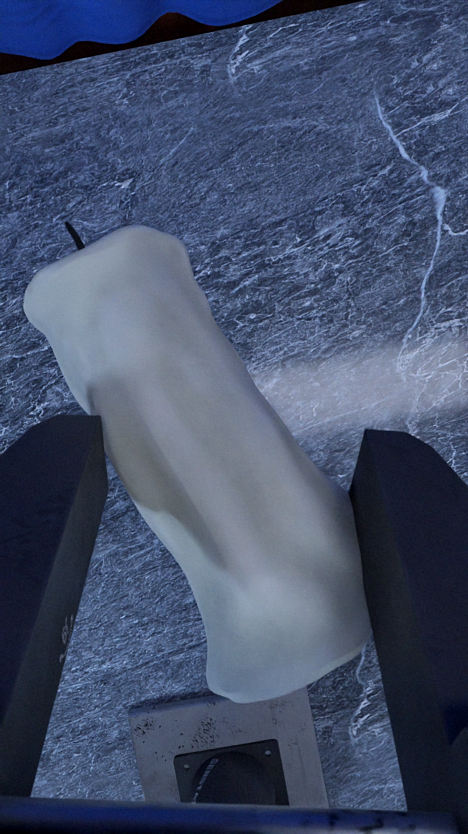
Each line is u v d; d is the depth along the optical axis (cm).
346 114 47.7
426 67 47.5
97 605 49.4
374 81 47.6
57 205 48.5
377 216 47.9
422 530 11.3
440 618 9.7
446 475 12.6
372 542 12.6
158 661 49.4
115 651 49.4
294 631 12.5
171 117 48.1
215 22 47.4
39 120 48.3
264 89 47.8
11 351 48.9
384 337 48.2
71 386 15.4
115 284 13.6
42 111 48.3
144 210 48.3
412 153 47.7
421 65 47.5
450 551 10.9
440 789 8.4
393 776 49.1
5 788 8.3
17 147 48.4
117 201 48.4
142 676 49.4
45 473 12.0
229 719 48.2
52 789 49.9
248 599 12.7
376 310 48.1
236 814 7.8
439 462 12.9
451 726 8.3
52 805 7.7
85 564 12.8
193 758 47.9
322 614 12.5
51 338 14.8
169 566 49.1
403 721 10.0
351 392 48.3
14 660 8.8
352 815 7.8
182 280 14.8
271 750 47.7
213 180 48.1
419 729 9.3
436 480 12.4
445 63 47.4
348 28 47.5
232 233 48.2
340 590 12.9
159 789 48.5
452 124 47.5
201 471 13.1
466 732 7.6
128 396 13.4
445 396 48.2
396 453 13.1
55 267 13.5
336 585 12.9
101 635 49.4
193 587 14.5
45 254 48.6
